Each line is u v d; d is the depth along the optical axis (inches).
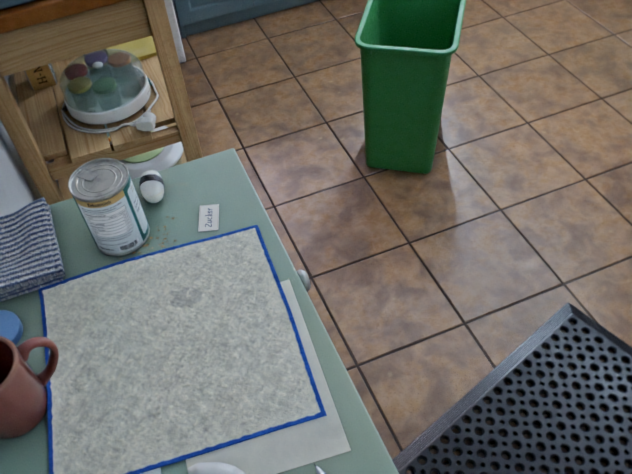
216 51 108.88
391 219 80.53
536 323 68.93
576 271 73.05
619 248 74.72
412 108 77.22
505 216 79.49
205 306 31.02
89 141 66.62
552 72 97.99
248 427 26.73
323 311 72.16
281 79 102.04
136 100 67.61
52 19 53.75
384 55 72.35
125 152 67.22
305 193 84.75
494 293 71.93
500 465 58.53
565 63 99.28
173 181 37.23
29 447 26.97
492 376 64.86
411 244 77.67
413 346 68.30
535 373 64.40
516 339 67.83
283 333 29.67
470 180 83.98
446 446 60.14
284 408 27.18
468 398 63.48
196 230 34.53
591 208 79.15
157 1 56.64
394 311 71.41
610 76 96.31
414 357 67.41
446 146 88.80
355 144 90.40
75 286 32.49
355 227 80.10
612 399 62.50
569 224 77.73
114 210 31.33
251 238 33.74
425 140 80.65
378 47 71.16
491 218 79.35
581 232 76.76
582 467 57.75
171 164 75.21
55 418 27.64
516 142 88.16
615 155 85.00
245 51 108.19
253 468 25.64
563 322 68.00
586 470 57.54
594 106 91.96
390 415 63.34
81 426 27.36
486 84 97.26
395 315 71.05
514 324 69.07
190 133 68.20
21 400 25.96
